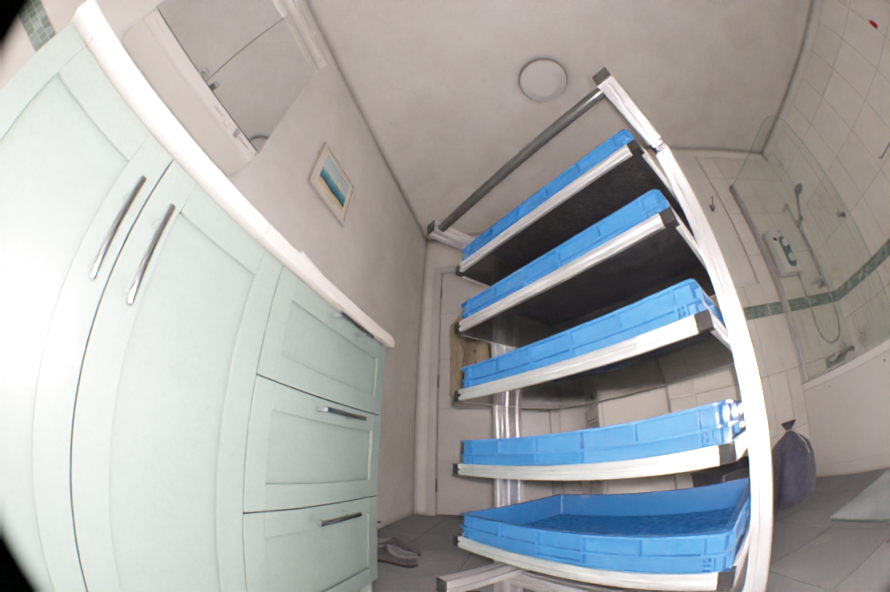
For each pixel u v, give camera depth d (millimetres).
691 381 1291
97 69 132
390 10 1262
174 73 475
